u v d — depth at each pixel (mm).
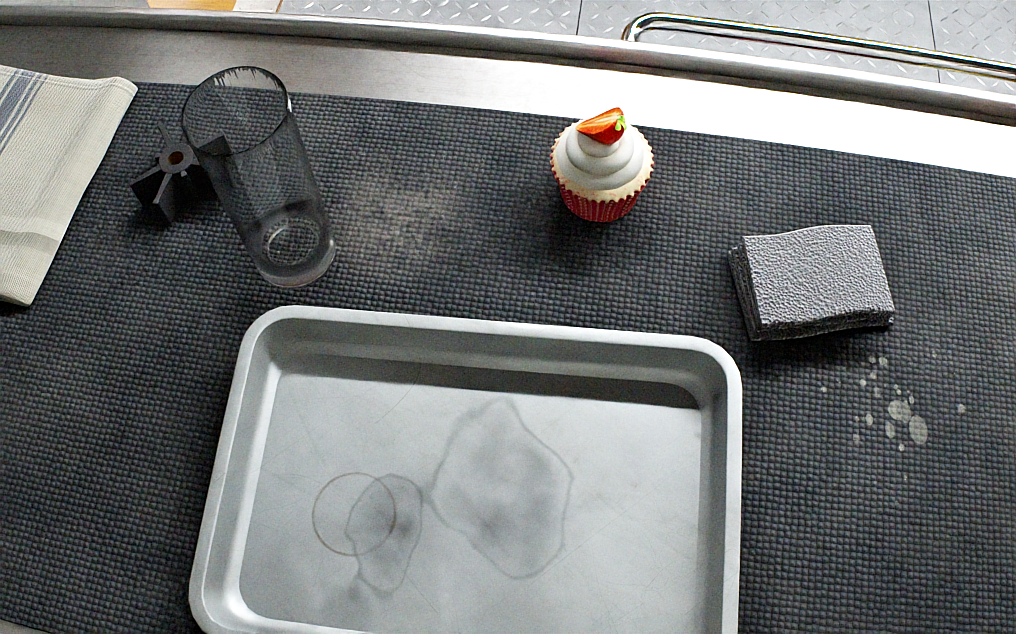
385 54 735
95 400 612
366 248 653
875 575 535
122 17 759
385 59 733
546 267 639
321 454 584
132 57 752
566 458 575
